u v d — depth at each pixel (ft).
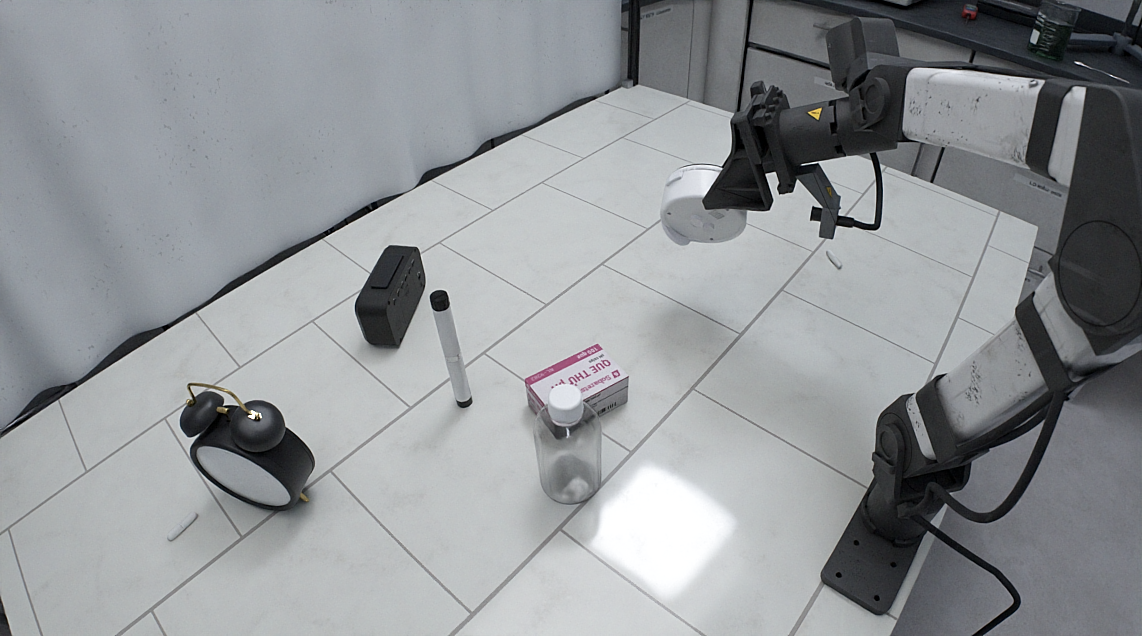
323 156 2.877
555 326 2.495
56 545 1.673
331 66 2.696
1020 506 4.257
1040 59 3.762
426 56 3.082
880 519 1.683
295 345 2.424
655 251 2.873
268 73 2.434
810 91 5.270
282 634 1.532
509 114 3.799
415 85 3.156
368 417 2.142
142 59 2.006
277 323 2.528
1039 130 0.970
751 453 2.010
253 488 1.705
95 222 2.101
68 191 1.975
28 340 2.042
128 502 1.827
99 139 1.978
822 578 1.649
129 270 2.292
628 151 3.646
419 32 2.981
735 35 5.393
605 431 2.094
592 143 3.733
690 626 1.575
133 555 1.678
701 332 2.457
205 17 2.115
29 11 1.580
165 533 1.749
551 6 3.629
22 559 1.617
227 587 1.627
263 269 3.183
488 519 1.839
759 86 1.922
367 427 2.108
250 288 2.716
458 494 1.907
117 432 2.056
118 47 1.905
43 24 1.639
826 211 1.931
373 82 2.867
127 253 2.251
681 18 5.118
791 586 1.649
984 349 1.221
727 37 5.462
